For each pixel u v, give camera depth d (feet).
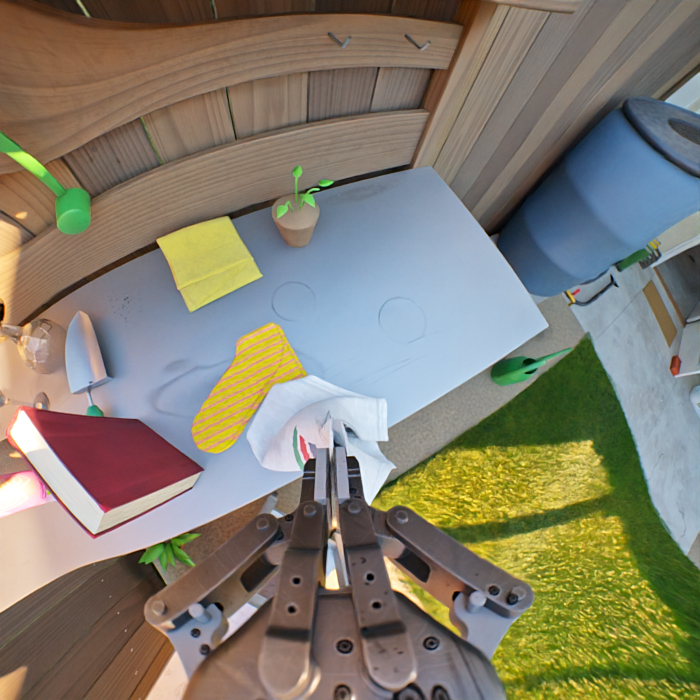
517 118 2.049
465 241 1.805
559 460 4.407
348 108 1.440
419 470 4.070
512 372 4.008
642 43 1.633
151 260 1.467
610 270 6.181
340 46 0.833
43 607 1.500
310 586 0.211
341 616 0.195
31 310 1.230
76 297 1.336
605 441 4.650
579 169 2.557
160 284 1.432
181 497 1.147
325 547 0.323
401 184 1.887
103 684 1.609
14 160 0.646
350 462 0.425
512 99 1.772
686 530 4.255
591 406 4.831
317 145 1.458
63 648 1.513
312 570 0.227
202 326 1.397
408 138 1.701
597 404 4.867
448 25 0.917
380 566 0.229
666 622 3.581
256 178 1.480
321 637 0.174
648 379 5.344
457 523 3.900
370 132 1.526
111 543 1.002
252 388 1.320
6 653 1.367
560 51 1.366
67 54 0.544
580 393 4.854
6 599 0.835
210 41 0.674
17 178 0.758
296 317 1.480
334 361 1.437
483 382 4.647
